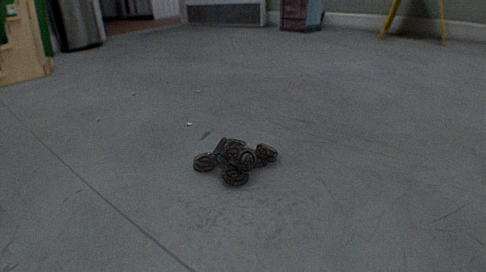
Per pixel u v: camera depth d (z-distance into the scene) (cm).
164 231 34.2
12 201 40.1
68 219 36.5
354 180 41.3
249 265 29.3
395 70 93.7
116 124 64.4
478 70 92.7
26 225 35.4
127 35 230.0
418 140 50.6
